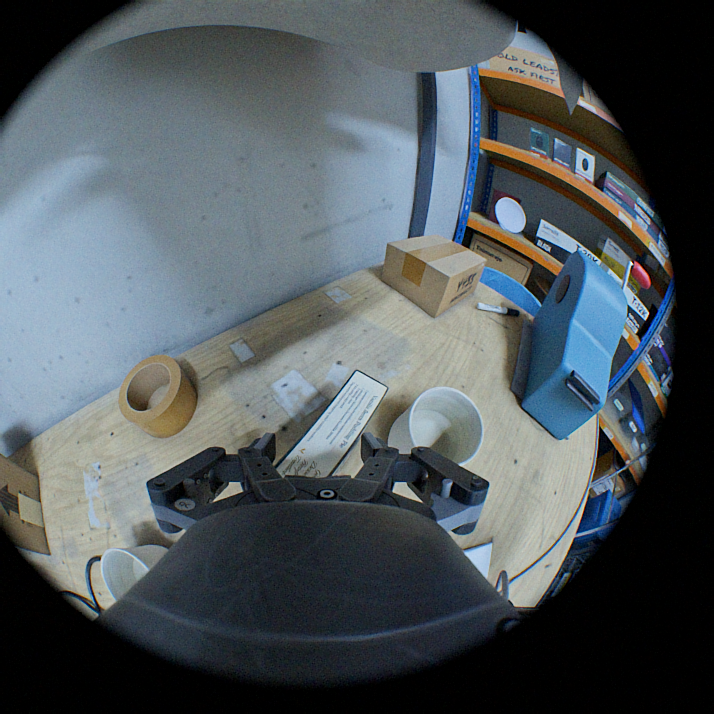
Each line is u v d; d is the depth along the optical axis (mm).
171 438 203
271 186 269
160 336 286
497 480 132
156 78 79
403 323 339
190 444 200
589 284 102
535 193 541
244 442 207
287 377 273
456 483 54
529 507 83
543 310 259
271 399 249
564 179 221
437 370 264
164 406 188
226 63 109
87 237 146
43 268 112
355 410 146
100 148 98
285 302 417
